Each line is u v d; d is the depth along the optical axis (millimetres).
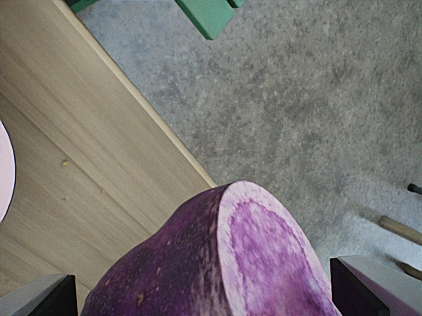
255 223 107
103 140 243
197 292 88
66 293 103
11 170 180
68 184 238
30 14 206
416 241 1643
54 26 213
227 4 585
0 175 178
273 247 107
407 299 74
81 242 252
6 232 227
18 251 233
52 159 230
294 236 120
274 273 101
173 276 96
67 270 252
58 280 104
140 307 97
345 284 98
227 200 103
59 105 224
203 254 92
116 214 260
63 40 217
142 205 268
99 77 232
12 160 179
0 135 174
